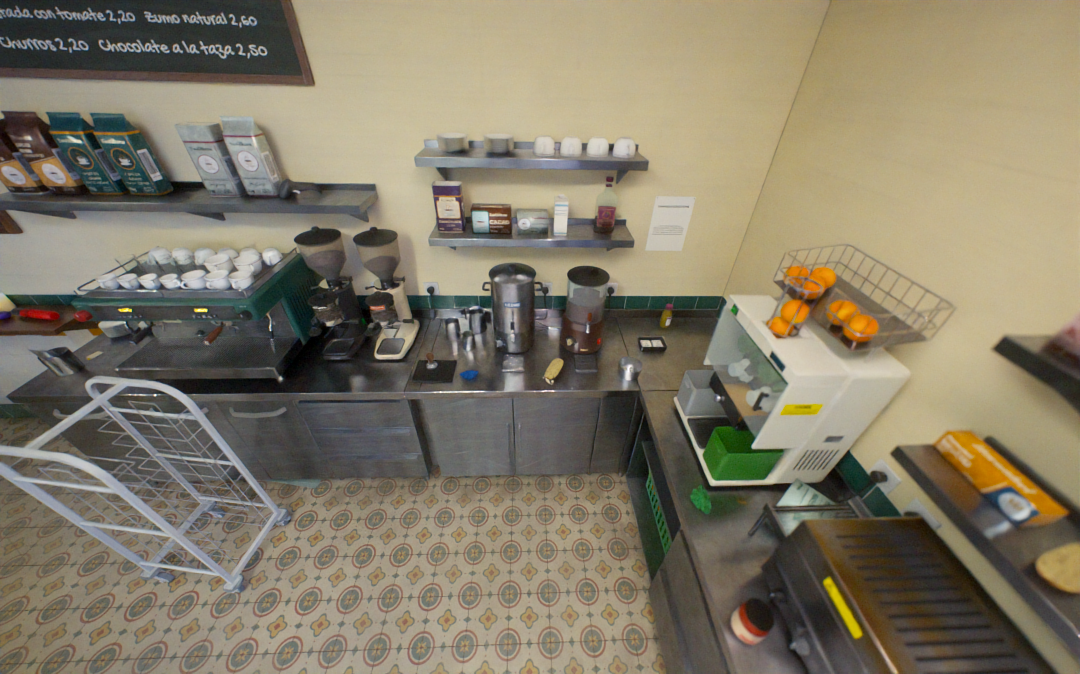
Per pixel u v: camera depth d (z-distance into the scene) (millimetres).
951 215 1047
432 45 1497
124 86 1541
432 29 1467
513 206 1899
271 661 1649
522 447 2085
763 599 1117
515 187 1842
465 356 1984
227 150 1603
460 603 1841
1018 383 905
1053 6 843
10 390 2520
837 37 1430
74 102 1567
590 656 1690
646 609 1840
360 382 1808
